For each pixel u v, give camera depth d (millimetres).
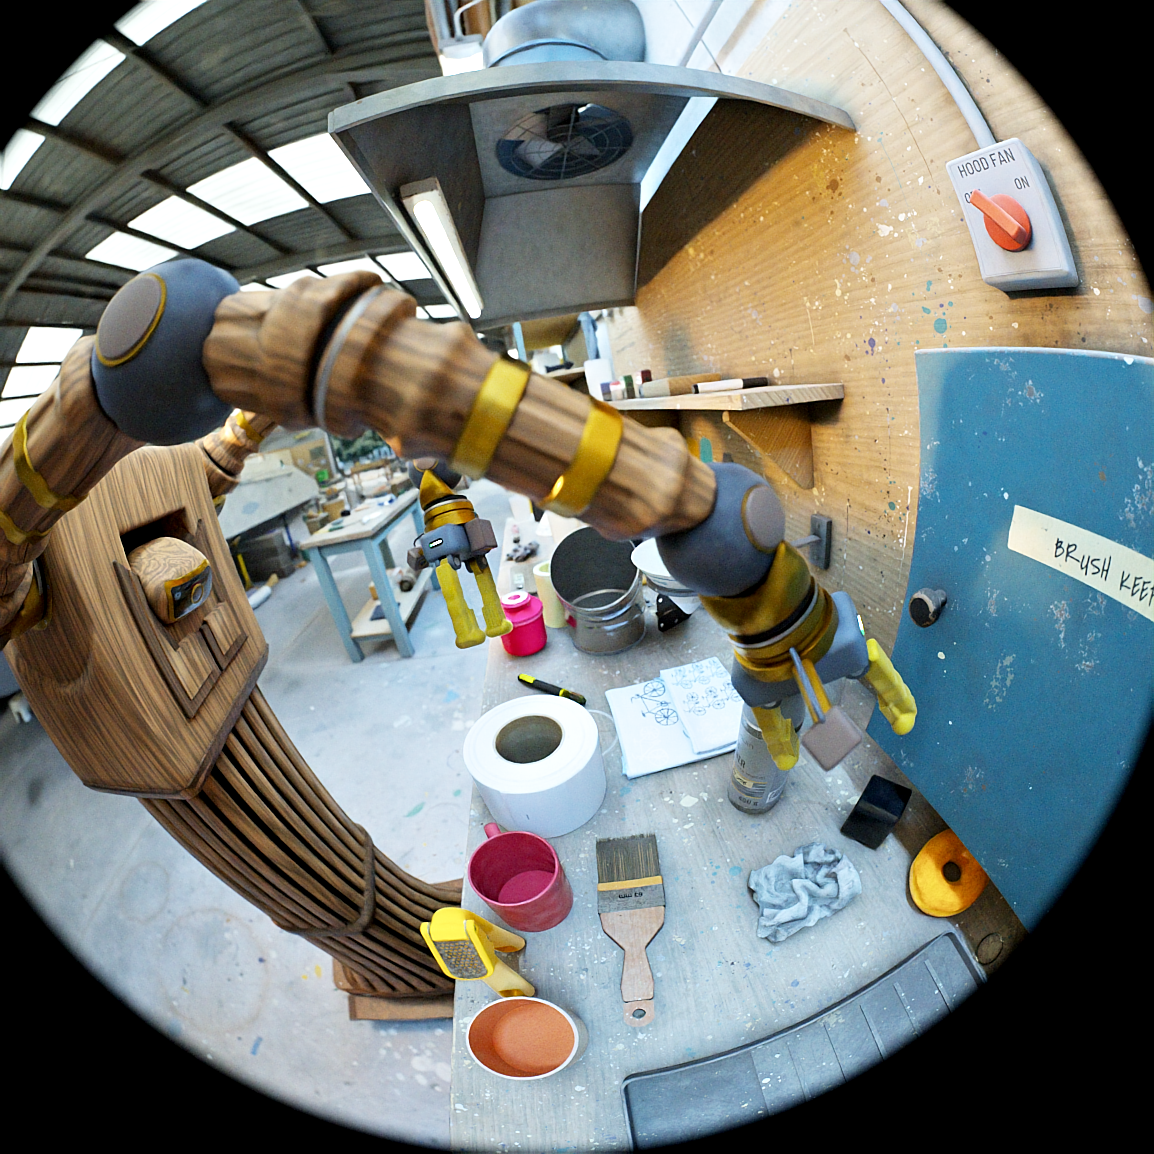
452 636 2572
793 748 228
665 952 185
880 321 304
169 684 247
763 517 164
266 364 116
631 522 164
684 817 337
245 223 3765
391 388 135
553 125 552
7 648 111
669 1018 114
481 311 1097
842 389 404
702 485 167
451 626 2712
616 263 1007
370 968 370
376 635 2347
